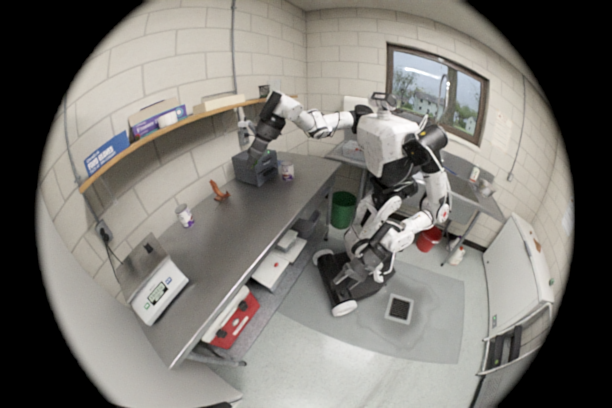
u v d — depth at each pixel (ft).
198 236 2.381
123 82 0.750
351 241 3.347
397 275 4.877
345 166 6.656
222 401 1.336
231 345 2.796
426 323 3.471
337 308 3.740
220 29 1.555
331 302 4.137
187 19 0.804
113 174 1.326
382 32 2.590
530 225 2.229
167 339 1.133
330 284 4.190
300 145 6.320
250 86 3.177
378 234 1.792
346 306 3.681
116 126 1.071
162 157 2.129
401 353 2.982
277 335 3.693
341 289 3.997
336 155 4.733
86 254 0.916
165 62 1.212
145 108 1.396
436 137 1.311
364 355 3.155
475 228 4.809
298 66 4.240
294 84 4.523
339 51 3.757
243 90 3.071
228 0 0.969
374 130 1.874
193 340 1.238
